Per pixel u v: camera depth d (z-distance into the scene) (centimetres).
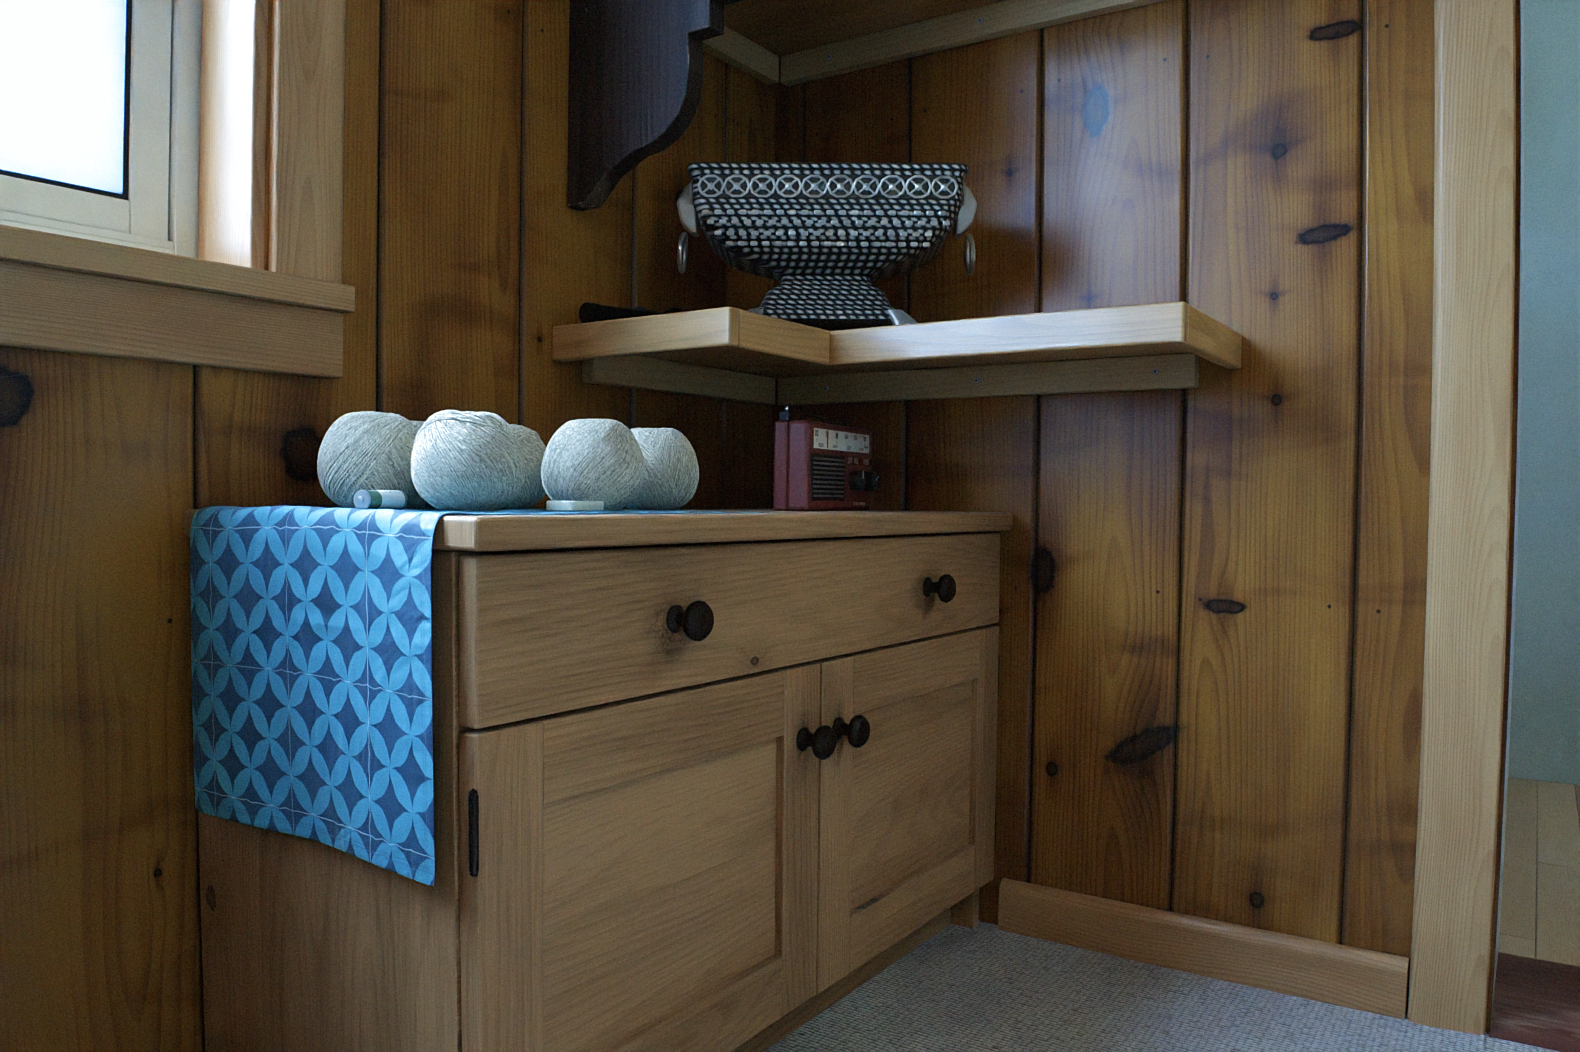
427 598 70.9
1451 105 109.7
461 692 72.1
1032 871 138.6
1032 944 135.0
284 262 96.0
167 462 89.4
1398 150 114.0
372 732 74.9
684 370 139.8
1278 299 121.2
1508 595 109.5
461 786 72.4
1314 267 119.0
